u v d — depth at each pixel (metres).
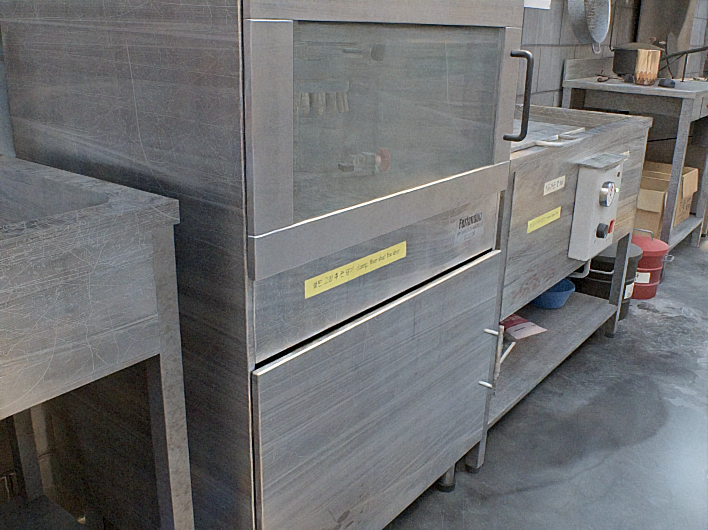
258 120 0.828
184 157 0.910
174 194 0.942
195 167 0.901
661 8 3.976
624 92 3.162
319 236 0.971
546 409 2.041
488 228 1.437
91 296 0.801
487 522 1.566
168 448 0.958
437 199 1.210
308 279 0.998
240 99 0.820
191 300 0.978
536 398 2.101
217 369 0.981
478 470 1.739
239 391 0.962
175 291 0.906
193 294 0.972
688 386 2.188
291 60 0.849
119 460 1.236
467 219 1.351
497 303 1.593
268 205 0.875
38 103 1.106
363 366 1.139
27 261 0.723
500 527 1.551
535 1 2.760
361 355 1.127
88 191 0.908
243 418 0.972
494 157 1.353
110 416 1.214
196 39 0.841
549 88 3.068
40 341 0.761
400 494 1.354
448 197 1.240
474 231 1.387
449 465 1.514
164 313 0.899
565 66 3.091
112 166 1.018
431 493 1.662
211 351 0.979
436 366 1.352
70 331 0.789
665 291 2.992
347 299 1.088
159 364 0.915
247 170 0.846
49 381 0.781
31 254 0.725
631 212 2.333
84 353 0.810
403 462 1.333
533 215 1.640
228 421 0.996
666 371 2.283
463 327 1.410
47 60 1.059
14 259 0.711
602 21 3.166
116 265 0.820
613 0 3.479
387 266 1.159
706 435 1.919
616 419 1.994
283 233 0.909
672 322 2.673
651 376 2.248
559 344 2.164
